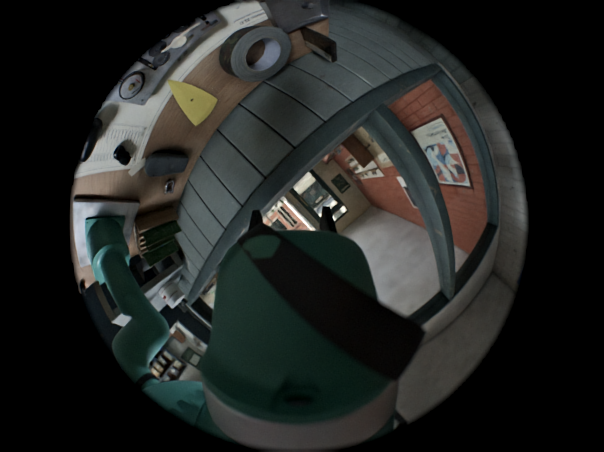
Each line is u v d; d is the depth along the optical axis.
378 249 2.307
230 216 0.331
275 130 0.255
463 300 0.299
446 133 0.344
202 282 0.437
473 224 0.448
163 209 0.256
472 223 0.461
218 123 0.225
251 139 0.266
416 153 0.207
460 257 0.699
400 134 0.203
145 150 0.102
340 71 0.174
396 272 1.552
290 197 4.398
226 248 0.353
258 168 0.286
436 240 0.310
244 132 0.262
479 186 0.263
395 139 0.224
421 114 0.437
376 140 0.300
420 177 0.235
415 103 0.402
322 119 0.234
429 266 1.098
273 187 0.284
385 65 0.127
